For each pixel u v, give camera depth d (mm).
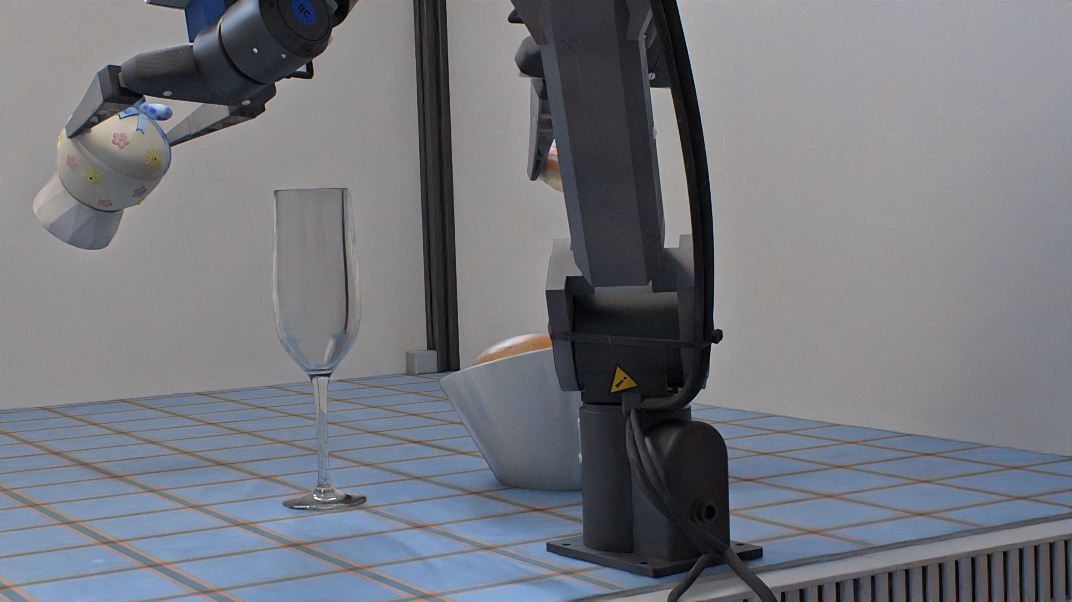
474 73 2001
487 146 1986
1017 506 1083
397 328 2064
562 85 832
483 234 2007
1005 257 1313
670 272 927
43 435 1603
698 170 846
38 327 1843
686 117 826
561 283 932
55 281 1850
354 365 2036
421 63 2055
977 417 1348
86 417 1734
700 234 868
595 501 963
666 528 929
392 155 2052
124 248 1888
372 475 1295
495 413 1180
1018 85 1291
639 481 913
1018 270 1303
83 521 1145
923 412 1399
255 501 1198
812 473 1235
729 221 1604
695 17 1629
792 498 1137
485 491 1205
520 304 1944
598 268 914
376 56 2036
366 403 1769
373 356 2049
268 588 922
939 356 1380
